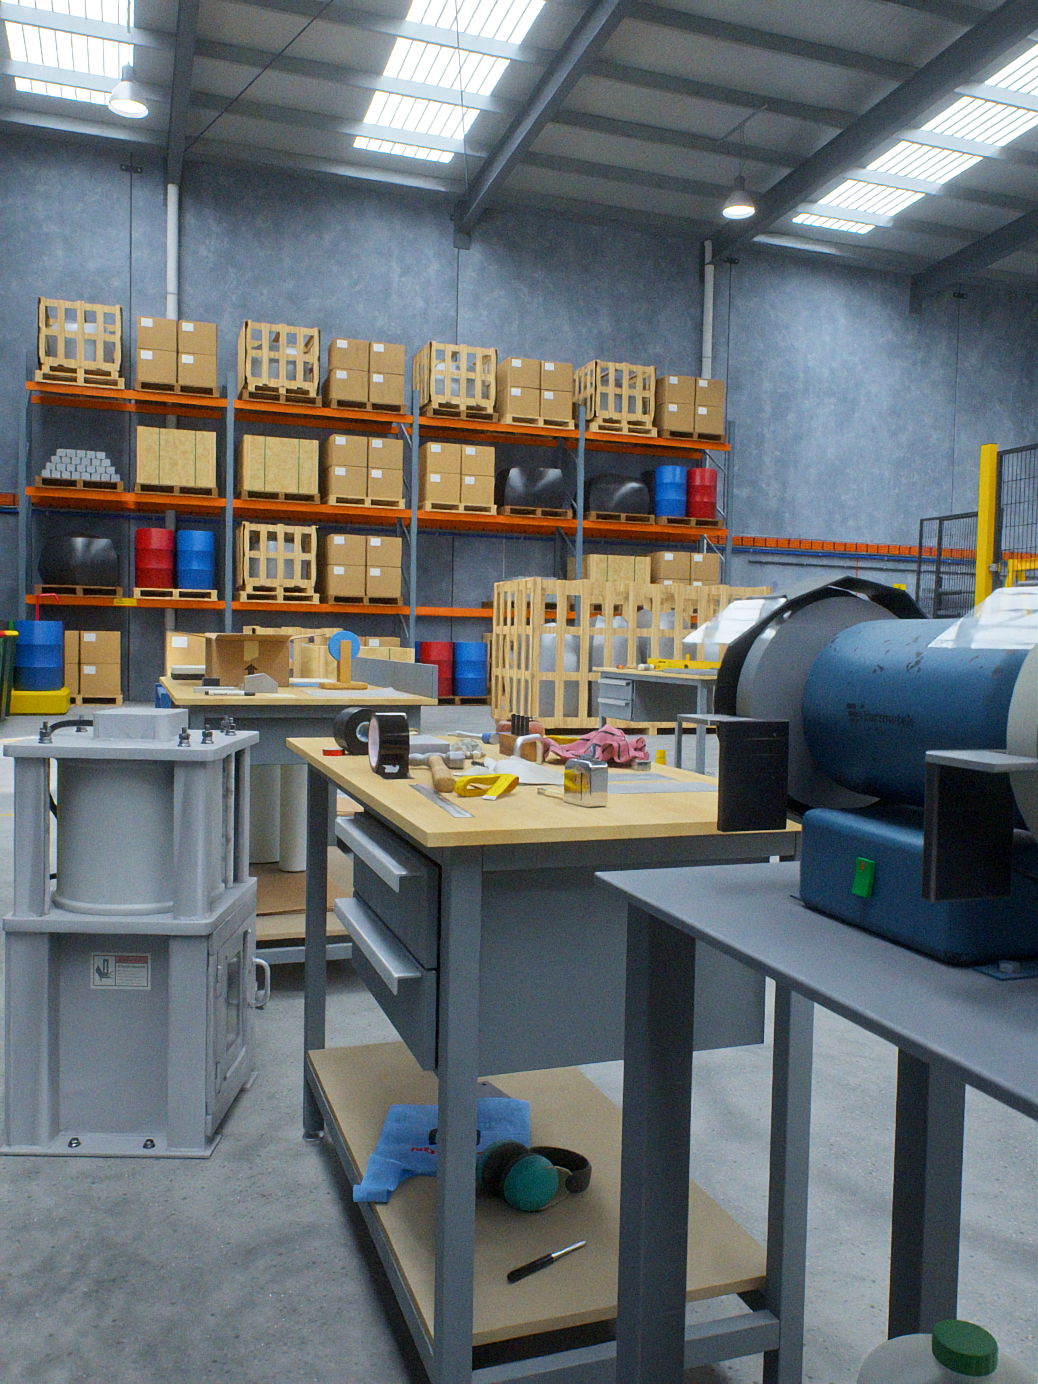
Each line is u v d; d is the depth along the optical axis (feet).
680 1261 3.461
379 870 4.895
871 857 2.840
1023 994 2.393
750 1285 5.128
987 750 2.404
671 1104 3.424
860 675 2.961
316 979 7.821
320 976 7.829
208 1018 7.604
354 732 6.831
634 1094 3.460
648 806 5.007
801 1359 5.077
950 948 2.574
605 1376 4.743
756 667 3.305
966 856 2.385
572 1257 5.267
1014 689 2.340
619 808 4.928
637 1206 3.436
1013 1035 2.138
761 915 3.040
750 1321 5.016
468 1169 4.489
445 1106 4.455
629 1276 3.487
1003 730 2.490
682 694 23.731
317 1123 7.872
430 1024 4.605
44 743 7.552
